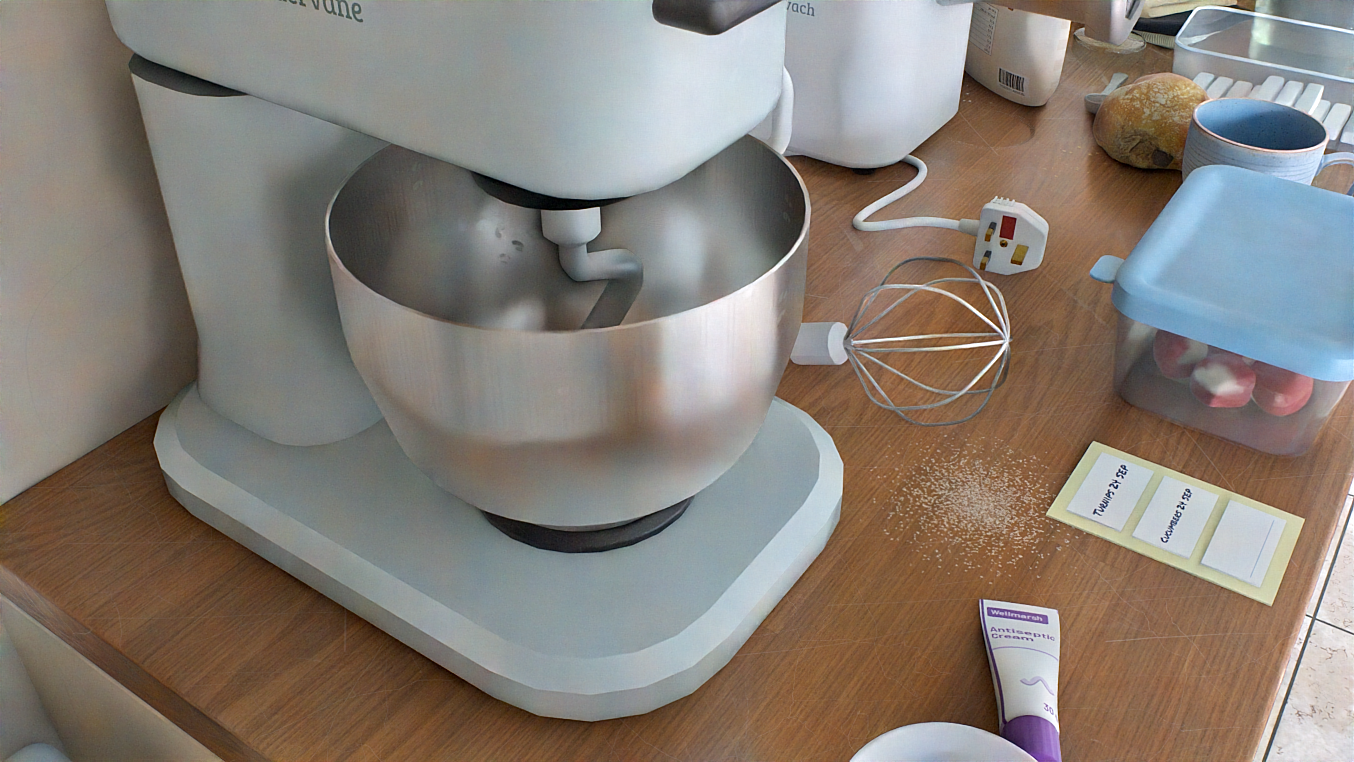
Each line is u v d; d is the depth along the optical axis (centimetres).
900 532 63.7
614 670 51.8
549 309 65.3
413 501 59.9
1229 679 55.7
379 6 43.0
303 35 46.3
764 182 57.6
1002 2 88.0
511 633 53.0
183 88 54.3
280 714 54.1
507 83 41.3
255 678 55.7
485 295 63.7
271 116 54.6
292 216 57.5
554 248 64.4
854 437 70.0
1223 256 71.0
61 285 64.2
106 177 64.3
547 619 53.7
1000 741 42.2
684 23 38.7
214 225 57.9
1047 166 98.1
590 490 49.7
